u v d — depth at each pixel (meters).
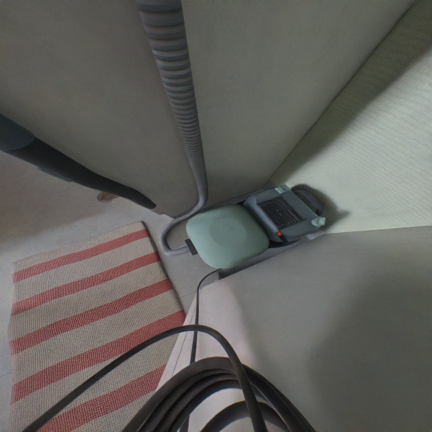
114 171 0.208
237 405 0.078
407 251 0.177
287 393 0.083
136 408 0.343
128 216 0.579
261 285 0.245
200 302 0.276
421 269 0.138
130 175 0.229
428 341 0.082
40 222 0.569
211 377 0.087
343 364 0.086
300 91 0.195
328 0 0.116
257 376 0.074
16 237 0.542
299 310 0.148
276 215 0.321
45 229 0.556
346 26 0.140
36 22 0.079
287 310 0.155
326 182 0.340
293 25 0.123
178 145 0.206
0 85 0.095
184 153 0.227
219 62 0.129
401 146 0.204
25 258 0.499
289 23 0.121
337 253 0.254
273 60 0.144
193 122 0.149
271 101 0.193
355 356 0.088
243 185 0.497
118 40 0.096
